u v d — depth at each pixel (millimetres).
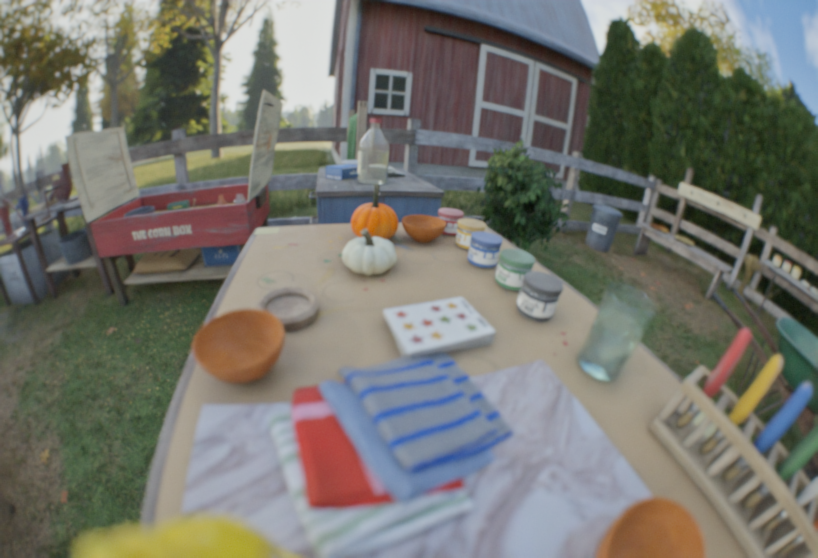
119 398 823
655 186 3745
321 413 256
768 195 1945
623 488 190
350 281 554
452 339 385
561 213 2272
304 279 546
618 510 169
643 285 2352
